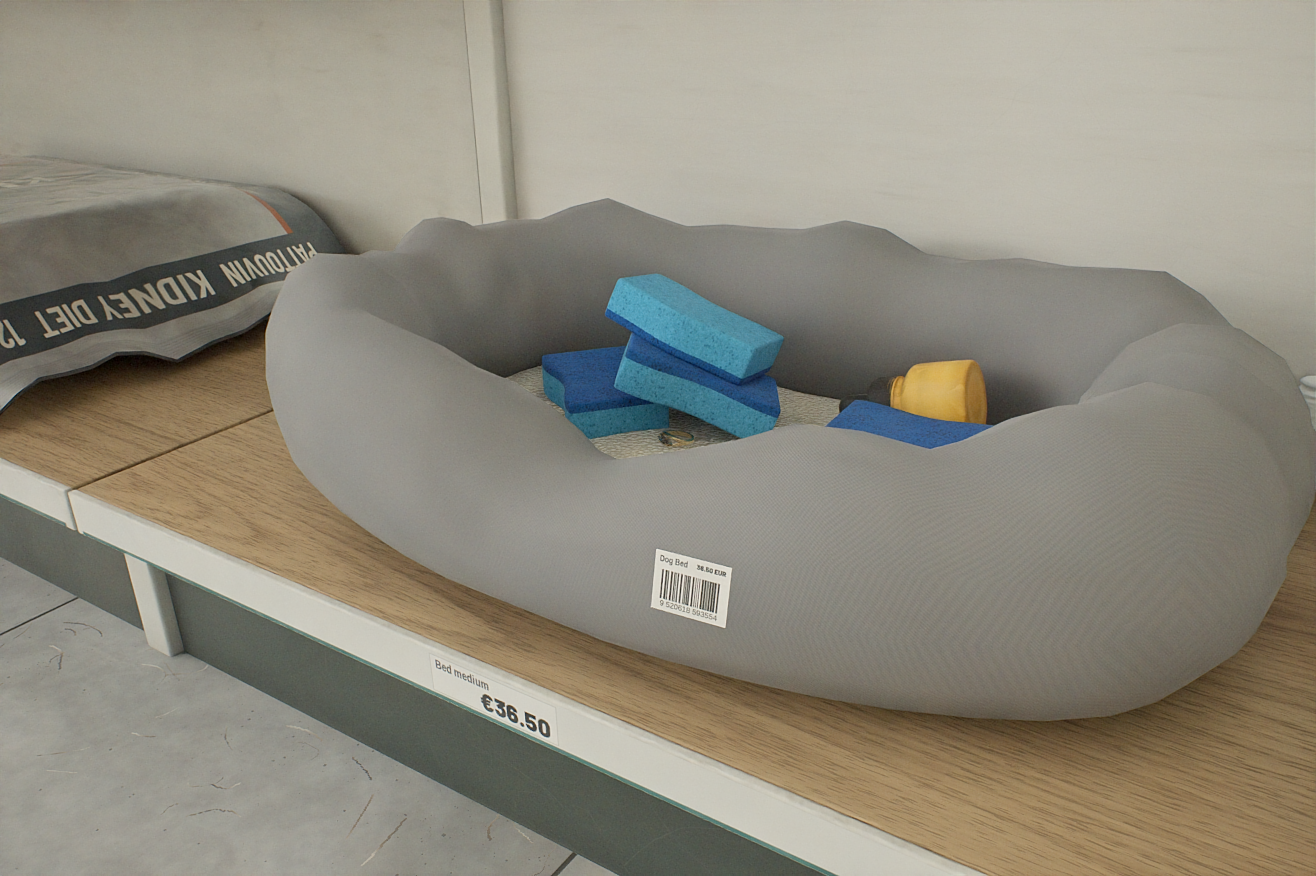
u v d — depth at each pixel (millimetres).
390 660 549
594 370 696
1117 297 596
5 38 1331
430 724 616
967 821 413
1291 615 540
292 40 1049
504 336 752
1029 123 695
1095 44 657
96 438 773
